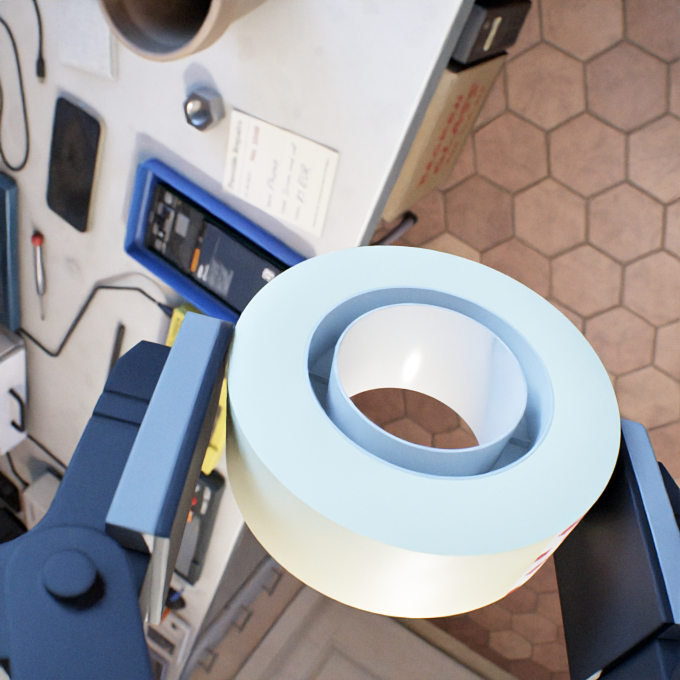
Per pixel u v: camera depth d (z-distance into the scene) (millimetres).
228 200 554
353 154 472
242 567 1640
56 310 783
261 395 81
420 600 78
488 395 100
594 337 1389
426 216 1460
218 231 562
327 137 476
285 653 2052
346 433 86
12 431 938
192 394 77
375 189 478
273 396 81
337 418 87
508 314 99
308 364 94
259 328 89
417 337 102
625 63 1086
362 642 2193
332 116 465
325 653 2137
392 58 420
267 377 83
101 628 52
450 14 386
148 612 74
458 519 72
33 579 54
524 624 1968
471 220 1409
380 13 408
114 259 673
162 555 64
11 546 60
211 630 1493
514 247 1387
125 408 78
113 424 75
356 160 473
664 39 1029
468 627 2117
